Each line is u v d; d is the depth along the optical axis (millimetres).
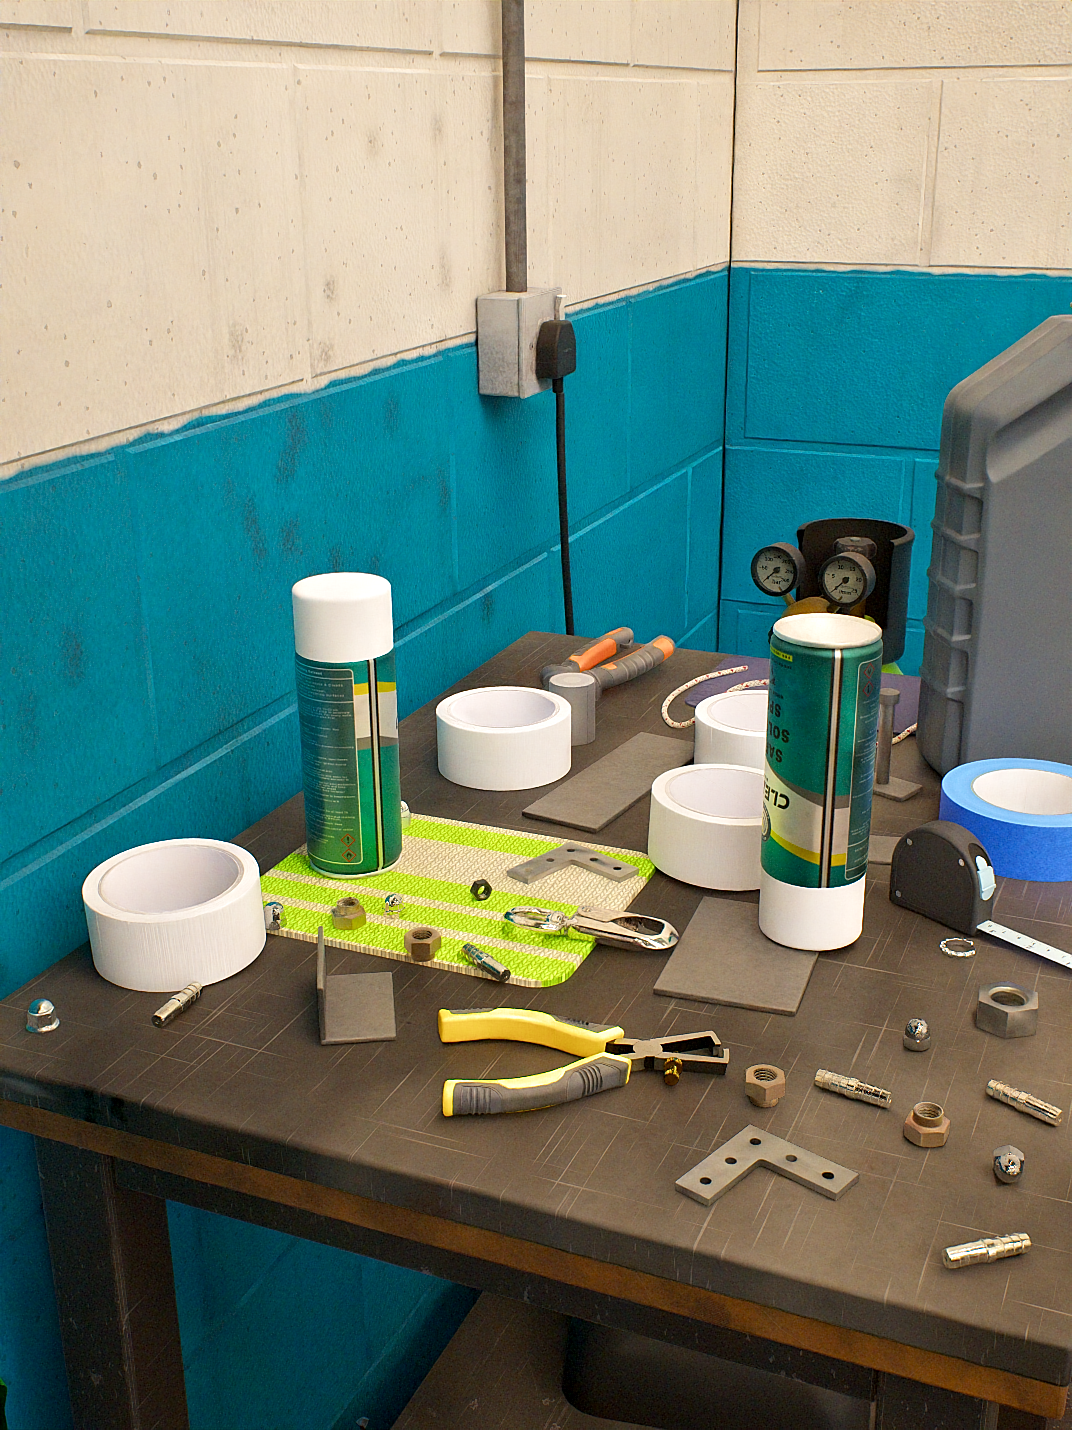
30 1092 843
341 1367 1450
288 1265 1332
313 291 1174
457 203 1363
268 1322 1313
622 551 1852
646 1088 820
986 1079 825
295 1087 824
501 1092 792
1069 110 1872
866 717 900
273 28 1085
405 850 1079
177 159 1007
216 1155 804
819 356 2078
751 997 896
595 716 1327
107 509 989
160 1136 815
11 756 938
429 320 1345
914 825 1118
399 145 1260
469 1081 798
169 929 900
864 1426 1384
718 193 2005
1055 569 1116
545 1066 840
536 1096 796
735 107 2034
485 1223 748
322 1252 1385
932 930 975
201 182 1033
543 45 1479
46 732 964
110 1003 904
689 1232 715
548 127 1519
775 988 905
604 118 1636
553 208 1549
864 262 2018
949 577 1142
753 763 1161
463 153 1361
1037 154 1900
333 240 1189
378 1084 826
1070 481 1096
